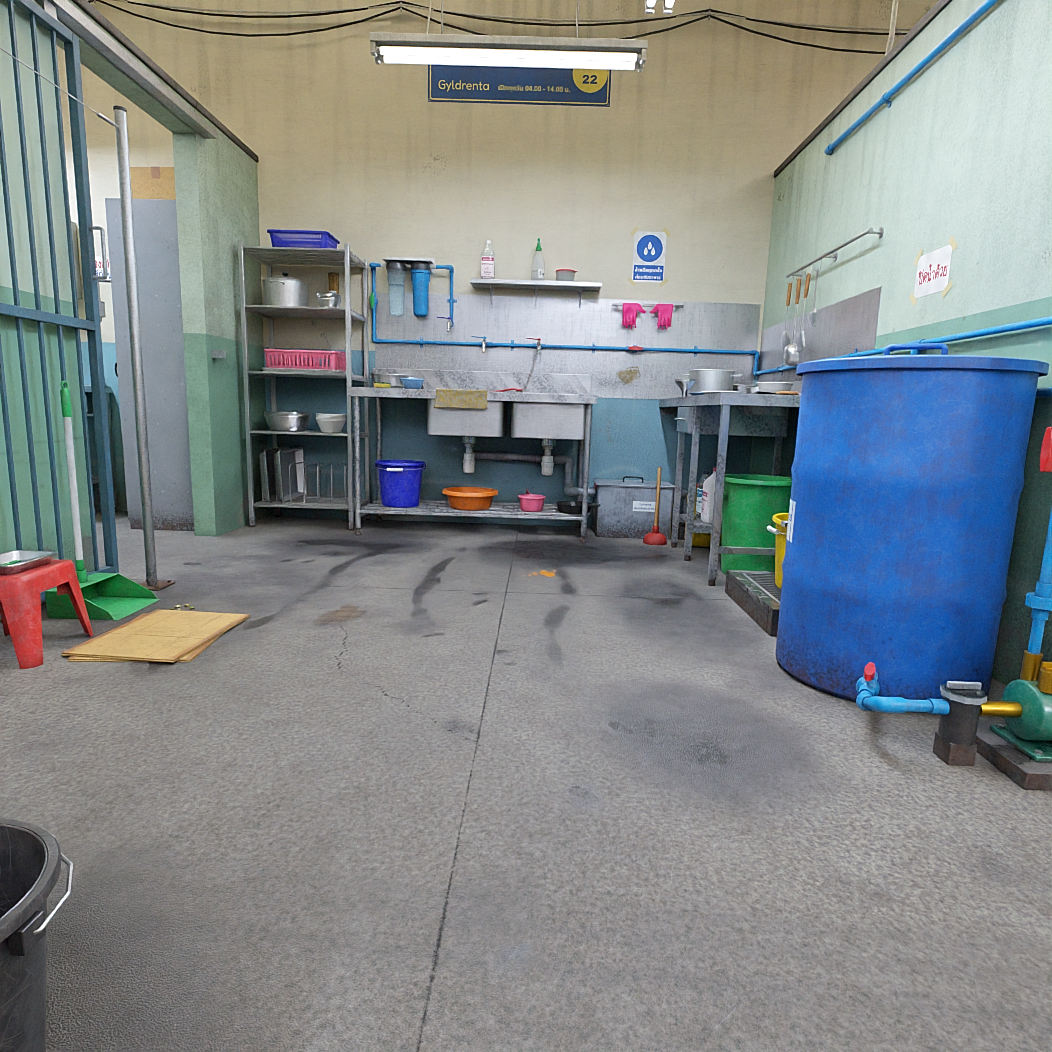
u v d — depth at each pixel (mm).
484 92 3999
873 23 3909
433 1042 791
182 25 3961
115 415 4361
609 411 4313
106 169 4104
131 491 3818
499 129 4035
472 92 3999
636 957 925
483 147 4053
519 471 4387
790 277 3749
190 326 3530
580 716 1656
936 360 1573
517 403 3760
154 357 3688
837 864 1133
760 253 4135
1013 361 1563
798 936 972
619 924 984
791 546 1952
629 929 975
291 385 4313
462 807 1261
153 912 978
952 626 1685
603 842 1171
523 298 4197
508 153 4057
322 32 3957
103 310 2618
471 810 1252
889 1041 811
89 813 1206
